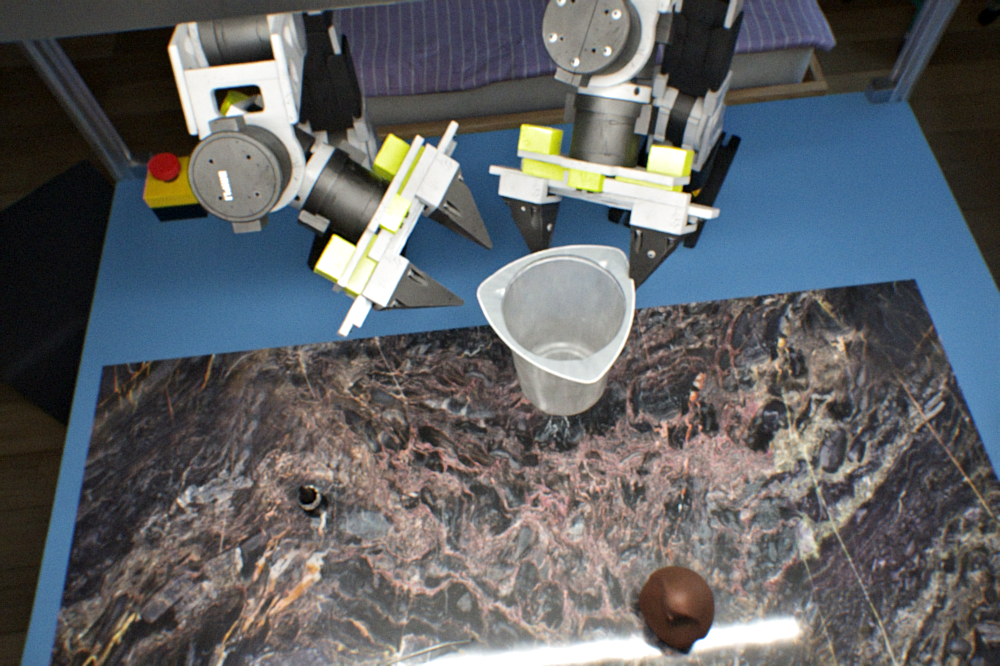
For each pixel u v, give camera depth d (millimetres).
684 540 857
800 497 877
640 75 602
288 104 553
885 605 817
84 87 1023
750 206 1084
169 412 957
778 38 1824
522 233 688
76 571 864
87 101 1036
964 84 2398
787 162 1120
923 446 901
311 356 988
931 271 1021
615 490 888
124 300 1043
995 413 920
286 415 949
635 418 930
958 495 871
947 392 933
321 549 867
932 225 1057
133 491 908
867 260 1033
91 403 969
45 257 1648
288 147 566
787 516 867
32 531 1804
